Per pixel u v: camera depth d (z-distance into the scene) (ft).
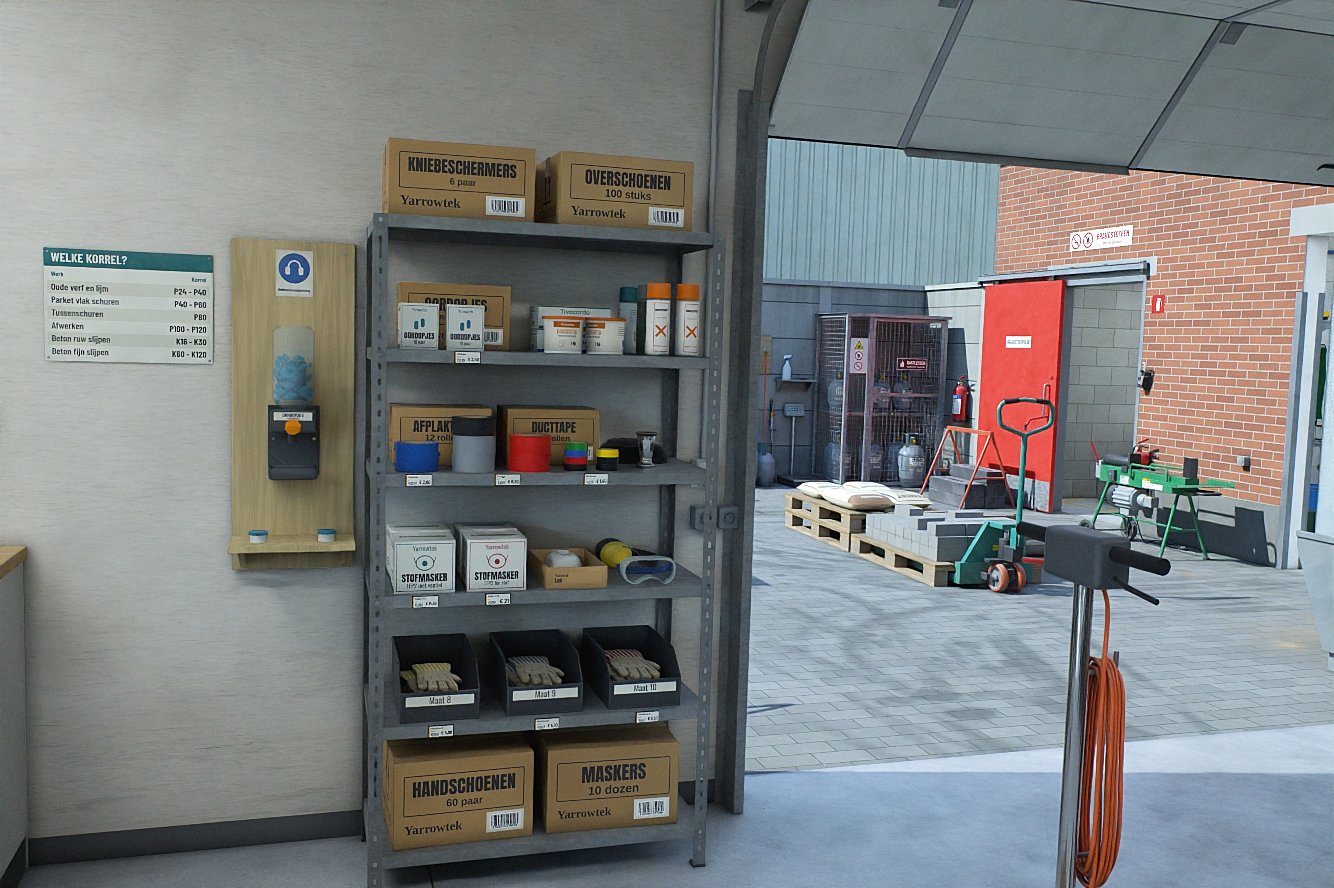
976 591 23.685
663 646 11.185
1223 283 29.030
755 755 13.787
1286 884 10.799
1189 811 12.476
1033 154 12.540
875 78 11.382
